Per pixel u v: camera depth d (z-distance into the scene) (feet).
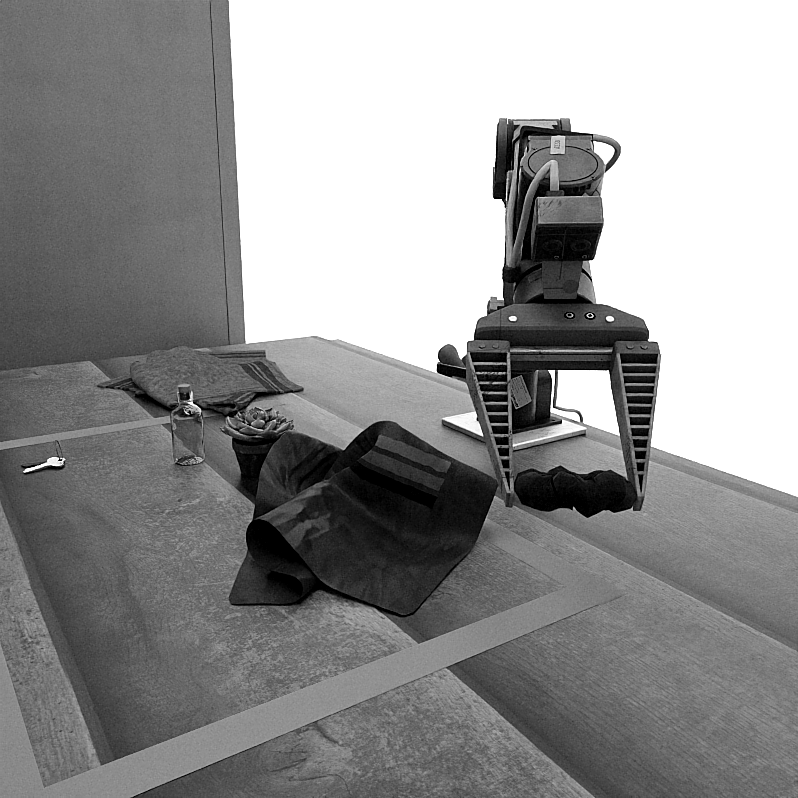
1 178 13.588
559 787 1.462
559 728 1.621
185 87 14.941
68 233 14.400
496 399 1.594
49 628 1.973
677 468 3.130
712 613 2.064
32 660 1.840
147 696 1.713
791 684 1.770
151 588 2.172
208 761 1.520
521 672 1.807
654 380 1.587
